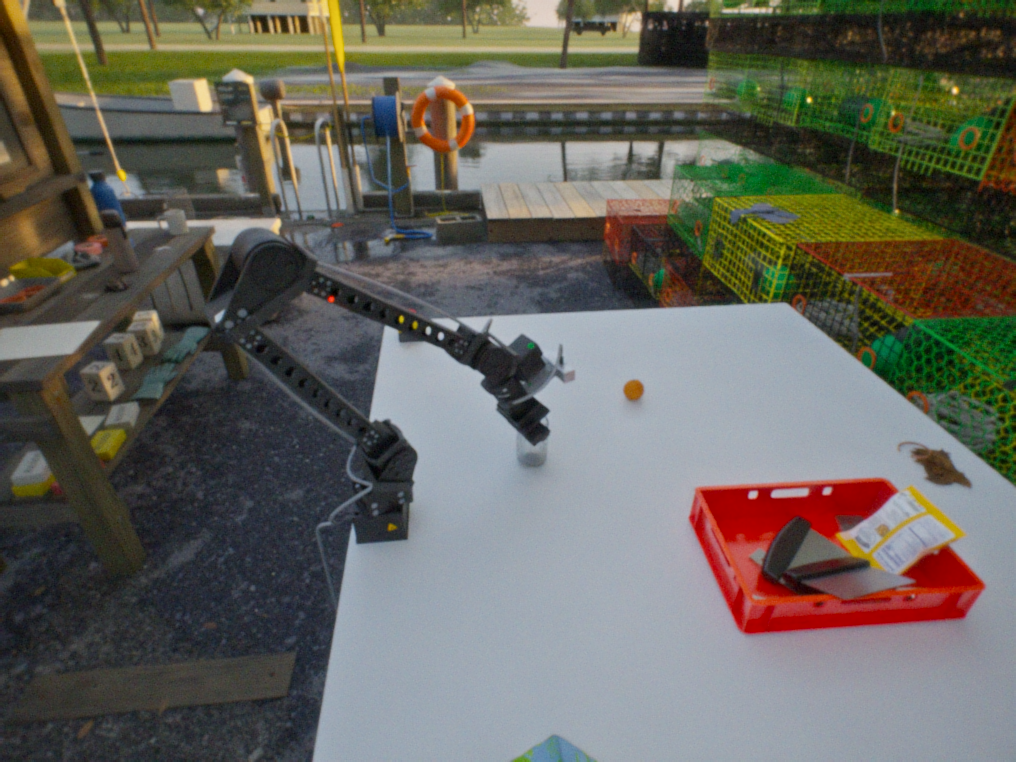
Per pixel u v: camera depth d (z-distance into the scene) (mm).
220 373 3140
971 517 1058
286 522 2213
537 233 5049
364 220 5564
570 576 937
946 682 791
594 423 1296
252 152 5247
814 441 1247
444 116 5572
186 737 1547
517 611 880
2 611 1870
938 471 1157
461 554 974
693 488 1117
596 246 4986
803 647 834
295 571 2017
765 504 1035
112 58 24466
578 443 1234
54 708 1604
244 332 689
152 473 2444
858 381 1460
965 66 2169
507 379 1024
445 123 5608
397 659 812
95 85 14803
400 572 941
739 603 864
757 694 775
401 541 997
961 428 1407
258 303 687
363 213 5766
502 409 1126
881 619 864
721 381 1454
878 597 820
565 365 1071
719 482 1133
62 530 2168
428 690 775
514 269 4504
